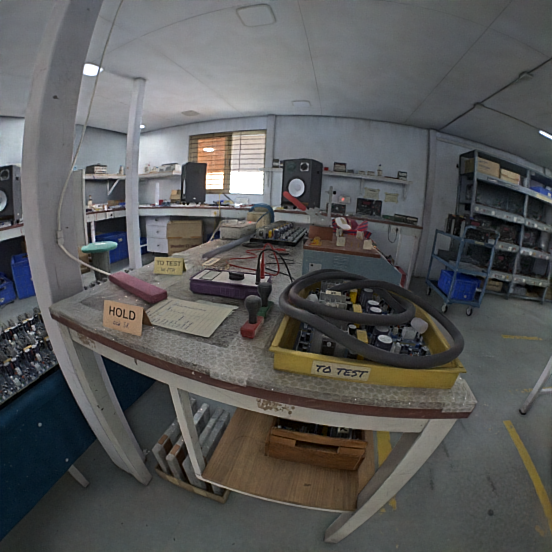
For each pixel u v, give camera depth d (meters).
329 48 1.376
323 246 0.636
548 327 1.650
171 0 0.786
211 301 0.481
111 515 0.449
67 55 0.266
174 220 3.534
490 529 0.304
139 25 0.965
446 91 1.545
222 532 0.489
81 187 0.446
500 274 2.484
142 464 0.602
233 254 0.870
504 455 0.589
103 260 2.318
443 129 2.524
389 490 0.300
